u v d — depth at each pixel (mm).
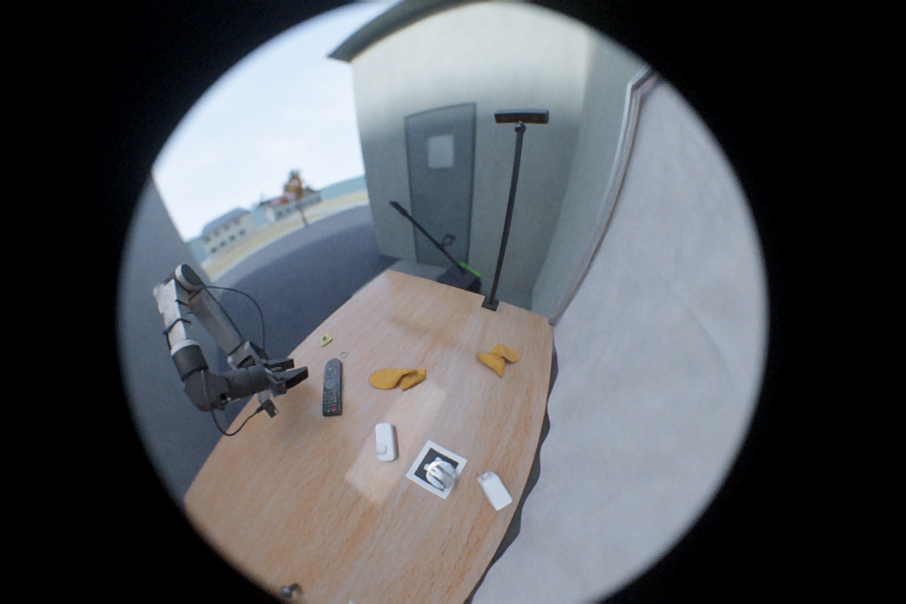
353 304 633
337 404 339
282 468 207
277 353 1282
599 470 111
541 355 453
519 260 1708
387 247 2565
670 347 83
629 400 126
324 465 242
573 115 518
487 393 385
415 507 204
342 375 415
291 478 198
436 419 343
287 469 210
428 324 552
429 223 1931
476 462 271
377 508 195
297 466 223
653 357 105
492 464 265
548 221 1271
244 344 260
